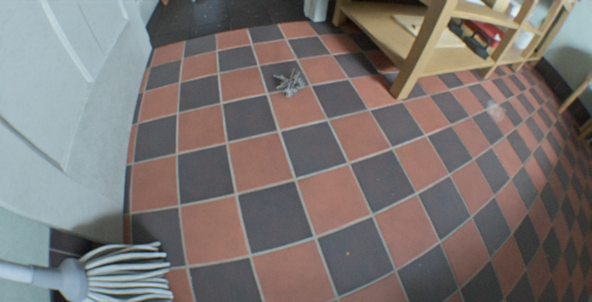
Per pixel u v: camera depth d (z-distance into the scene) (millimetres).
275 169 533
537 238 361
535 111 758
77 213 254
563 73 834
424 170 541
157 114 617
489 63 744
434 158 566
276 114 639
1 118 121
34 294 113
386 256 404
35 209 157
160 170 504
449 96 742
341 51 858
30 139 183
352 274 382
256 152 559
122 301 194
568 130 689
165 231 411
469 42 776
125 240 377
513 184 501
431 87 765
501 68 969
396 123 641
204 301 327
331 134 605
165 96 665
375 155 570
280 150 567
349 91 715
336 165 547
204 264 381
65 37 280
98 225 303
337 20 961
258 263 393
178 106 644
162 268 340
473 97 755
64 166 256
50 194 200
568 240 310
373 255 407
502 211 447
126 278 224
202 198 472
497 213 443
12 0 116
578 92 602
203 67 760
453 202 479
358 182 522
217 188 491
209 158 539
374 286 363
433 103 709
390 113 665
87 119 355
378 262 397
